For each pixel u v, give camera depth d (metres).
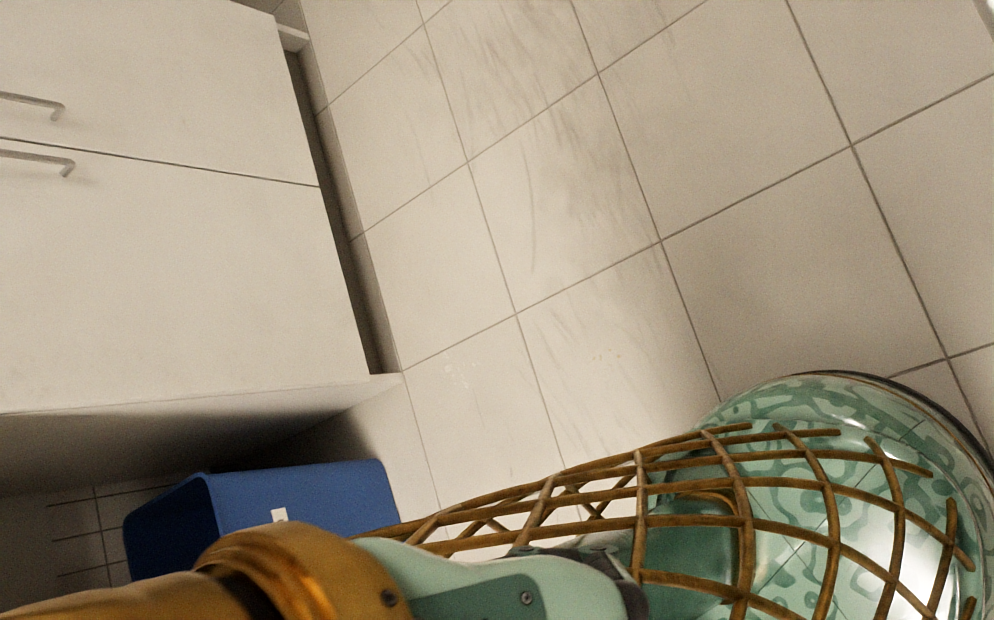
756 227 1.173
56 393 1.087
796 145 1.139
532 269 1.419
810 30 1.128
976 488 0.887
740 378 1.186
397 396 1.622
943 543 0.788
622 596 0.227
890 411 0.924
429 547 0.540
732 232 1.195
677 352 1.248
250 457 1.924
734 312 1.193
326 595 0.162
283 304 1.432
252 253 1.424
